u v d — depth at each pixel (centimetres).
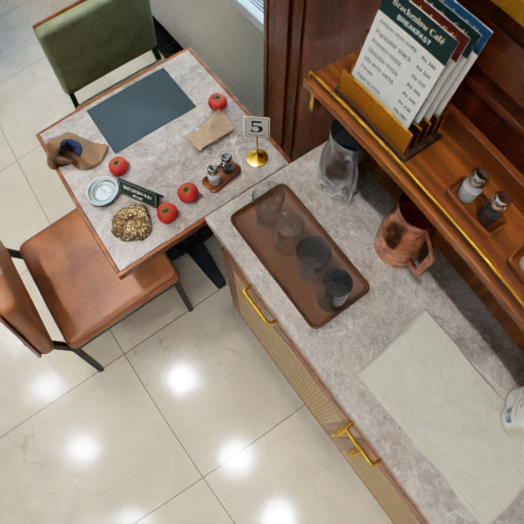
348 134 107.3
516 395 92.7
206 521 168.7
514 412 89.9
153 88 146.5
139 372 189.3
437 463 92.7
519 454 92.5
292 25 114.5
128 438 180.0
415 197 79.2
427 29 64.3
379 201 114.5
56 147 130.0
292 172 117.6
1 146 230.3
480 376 99.0
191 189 128.0
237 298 164.2
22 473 174.4
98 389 186.9
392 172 81.0
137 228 126.0
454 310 104.6
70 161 134.0
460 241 76.0
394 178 81.6
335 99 86.4
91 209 131.6
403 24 67.3
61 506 170.1
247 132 124.6
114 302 151.6
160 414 183.4
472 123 78.6
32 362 190.8
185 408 184.2
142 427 181.5
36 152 228.1
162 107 143.7
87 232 160.0
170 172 135.4
